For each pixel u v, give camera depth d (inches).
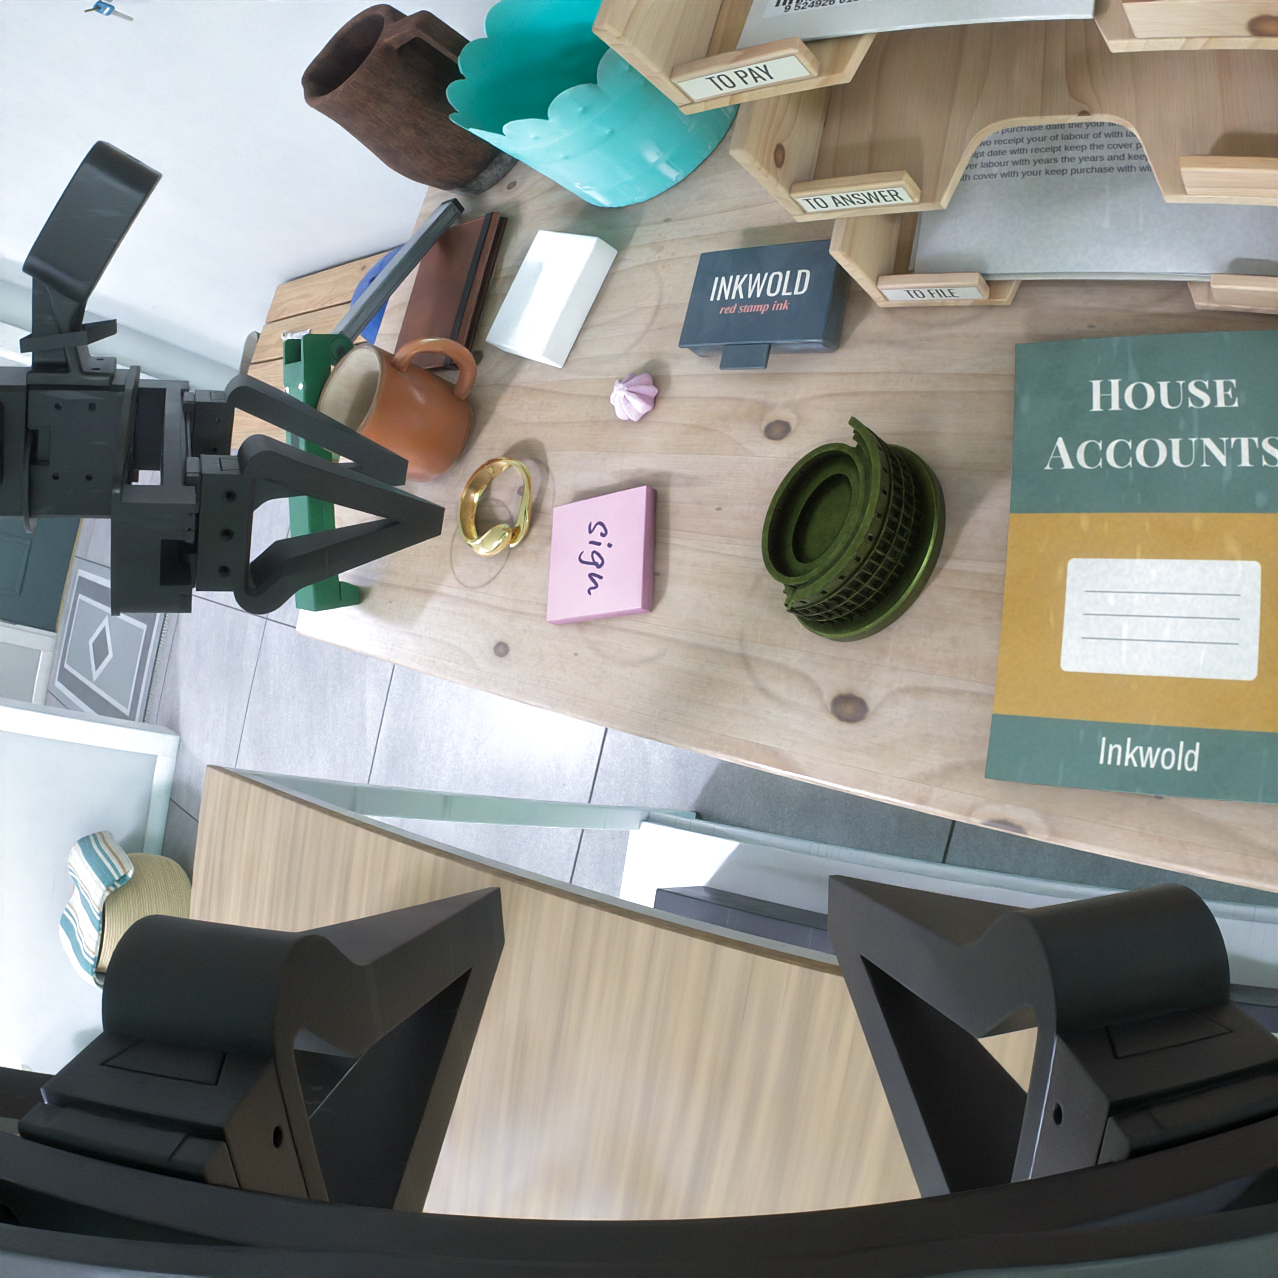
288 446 10.98
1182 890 3.15
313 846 26.27
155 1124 2.38
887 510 16.34
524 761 63.83
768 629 19.80
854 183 14.86
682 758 55.95
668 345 23.23
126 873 81.57
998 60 14.24
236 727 90.06
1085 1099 2.52
